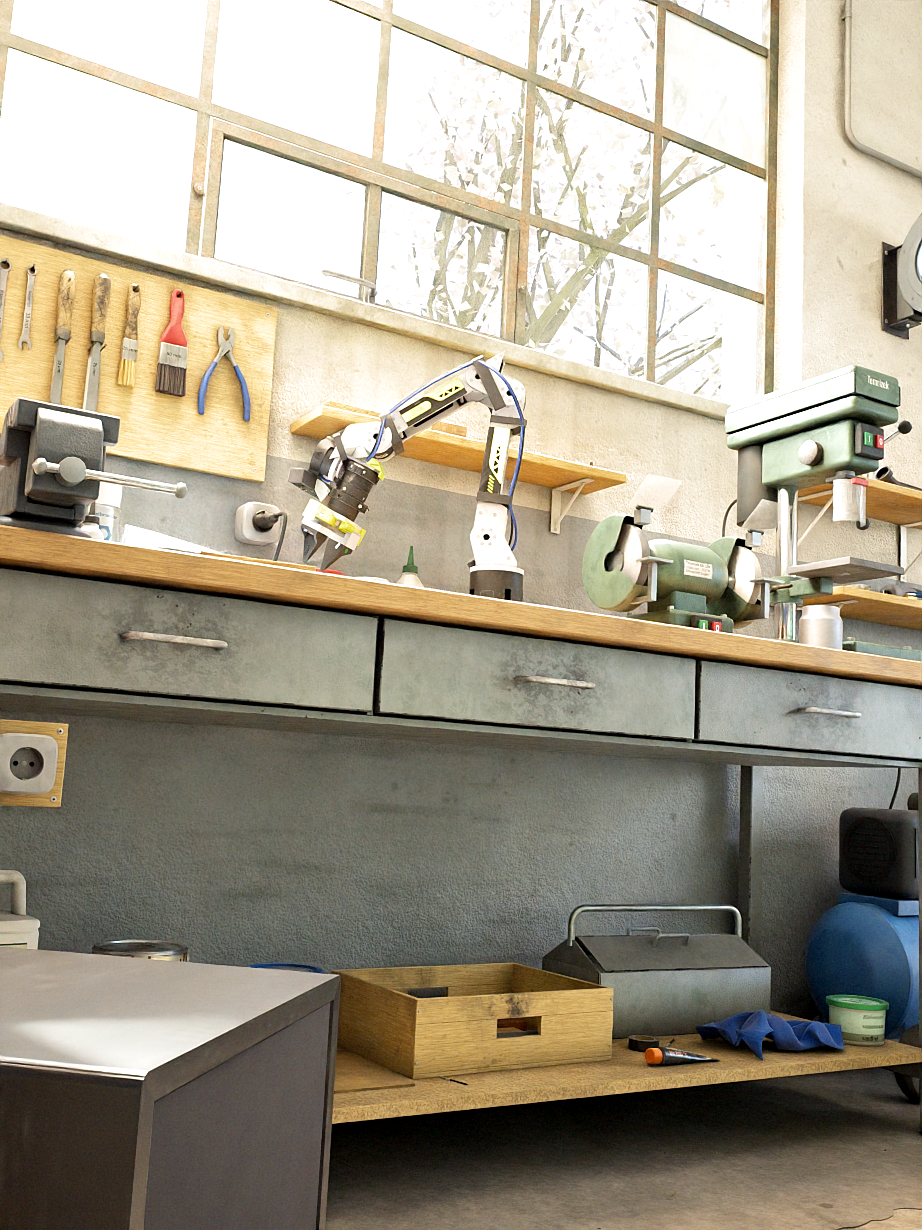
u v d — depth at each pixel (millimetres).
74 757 2079
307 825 2290
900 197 3394
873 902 2728
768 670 2164
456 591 2511
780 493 2609
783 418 2564
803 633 2262
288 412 2351
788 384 3149
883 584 3200
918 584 3275
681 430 2879
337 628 1731
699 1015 2348
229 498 2274
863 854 2774
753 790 2790
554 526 2650
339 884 2313
